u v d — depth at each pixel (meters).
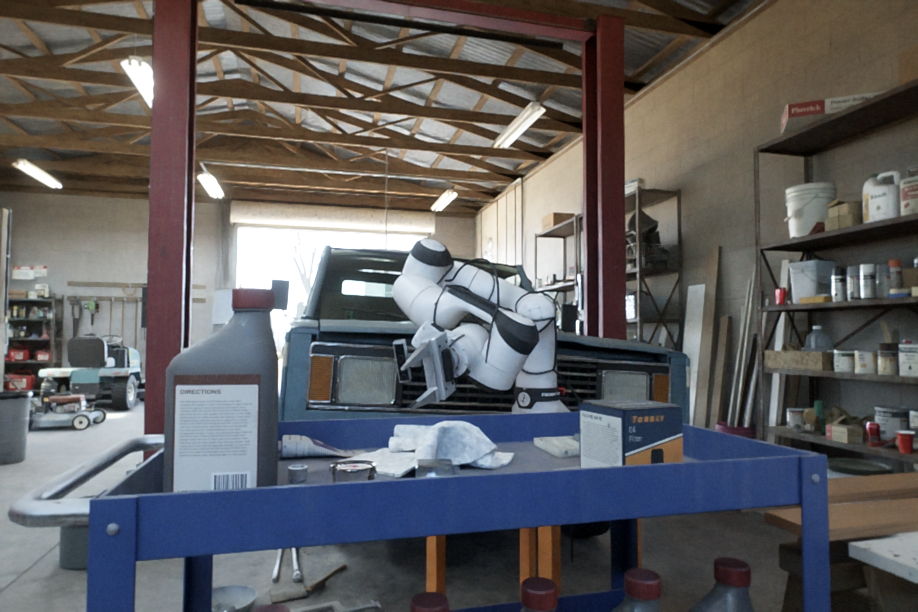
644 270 5.289
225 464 0.532
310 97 6.584
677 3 5.011
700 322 5.059
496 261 10.745
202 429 0.530
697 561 2.613
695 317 5.134
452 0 4.159
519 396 1.519
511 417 0.985
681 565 2.566
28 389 9.812
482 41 6.388
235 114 9.858
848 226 3.277
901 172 3.423
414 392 2.120
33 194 10.214
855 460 3.075
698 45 5.506
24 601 2.198
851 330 3.723
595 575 2.455
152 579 2.401
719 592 0.680
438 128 8.985
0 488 3.833
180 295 3.547
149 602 2.193
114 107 8.880
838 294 3.344
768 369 3.779
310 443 0.850
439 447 0.788
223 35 5.209
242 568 2.518
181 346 3.541
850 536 0.782
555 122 7.352
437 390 1.106
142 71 5.139
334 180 10.238
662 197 5.632
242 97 6.396
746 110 4.644
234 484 0.532
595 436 0.658
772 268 4.364
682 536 2.943
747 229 4.616
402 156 10.420
